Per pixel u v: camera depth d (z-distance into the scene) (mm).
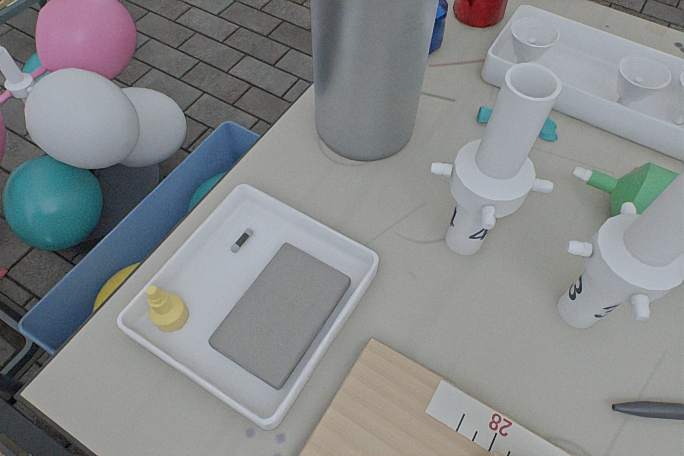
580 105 416
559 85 234
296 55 1520
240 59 1509
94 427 289
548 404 302
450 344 320
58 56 915
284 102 1411
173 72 1468
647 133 402
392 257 353
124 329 298
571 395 305
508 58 466
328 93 352
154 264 346
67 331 957
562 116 432
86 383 302
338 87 339
